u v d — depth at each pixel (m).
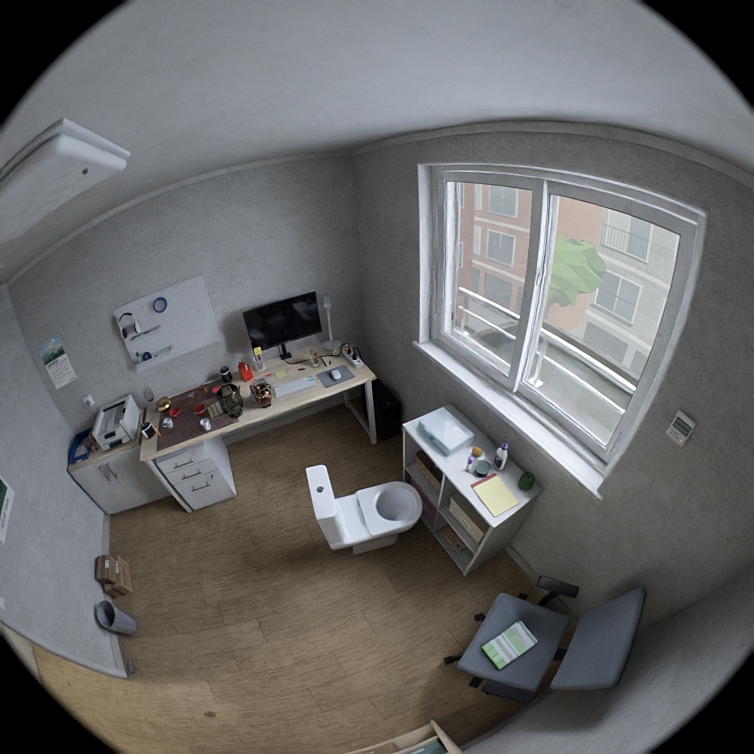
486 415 1.602
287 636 1.312
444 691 0.996
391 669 1.152
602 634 0.613
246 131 0.758
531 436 1.300
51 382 1.381
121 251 1.392
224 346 2.202
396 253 1.869
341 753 0.620
